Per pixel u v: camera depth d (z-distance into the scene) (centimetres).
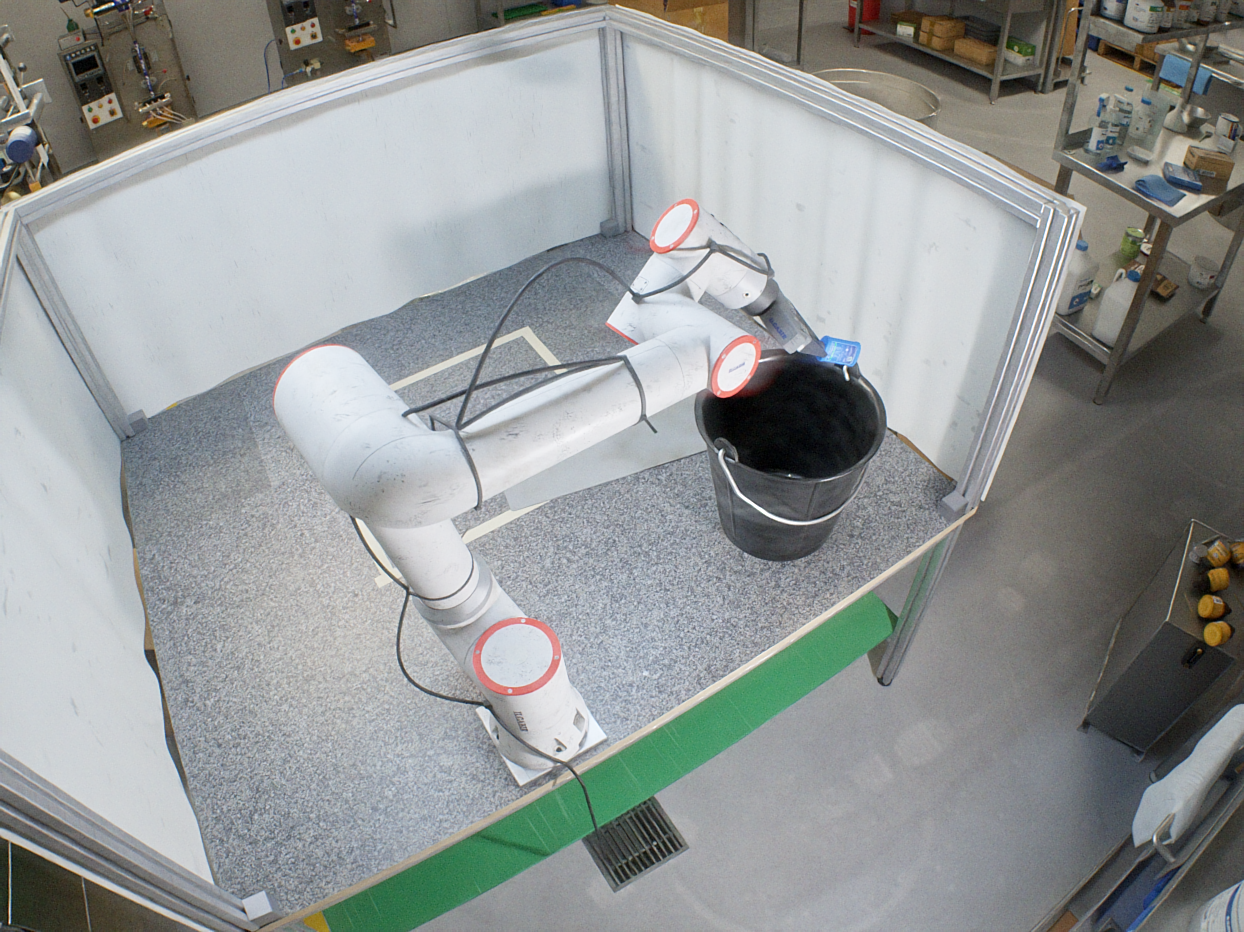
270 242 165.8
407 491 69.0
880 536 138.2
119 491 153.1
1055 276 104.7
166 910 78.4
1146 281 221.6
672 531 141.5
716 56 145.7
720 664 122.0
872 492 145.6
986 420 126.4
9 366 107.3
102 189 135.6
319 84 147.1
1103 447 245.3
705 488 148.4
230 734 114.3
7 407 101.9
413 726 115.9
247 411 170.5
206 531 145.3
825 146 139.2
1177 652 144.4
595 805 151.3
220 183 150.8
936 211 122.9
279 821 104.1
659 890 158.2
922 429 149.8
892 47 549.1
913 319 138.9
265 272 169.1
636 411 82.5
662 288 91.7
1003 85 494.7
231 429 166.4
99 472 143.8
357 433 69.8
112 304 151.0
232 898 89.1
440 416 165.9
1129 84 518.6
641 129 191.9
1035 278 106.3
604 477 151.1
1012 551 218.0
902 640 174.5
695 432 158.7
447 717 117.0
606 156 202.9
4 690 67.1
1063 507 228.2
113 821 76.7
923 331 138.6
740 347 88.0
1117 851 135.3
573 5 577.8
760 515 124.9
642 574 135.1
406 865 104.5
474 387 72.3
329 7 437.1
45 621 86.9
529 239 206.3
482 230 196.3
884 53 537.3
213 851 99.8
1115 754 169.8
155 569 138.6
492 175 187.9
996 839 159.2
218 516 148.0
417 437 70.9
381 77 153.1
